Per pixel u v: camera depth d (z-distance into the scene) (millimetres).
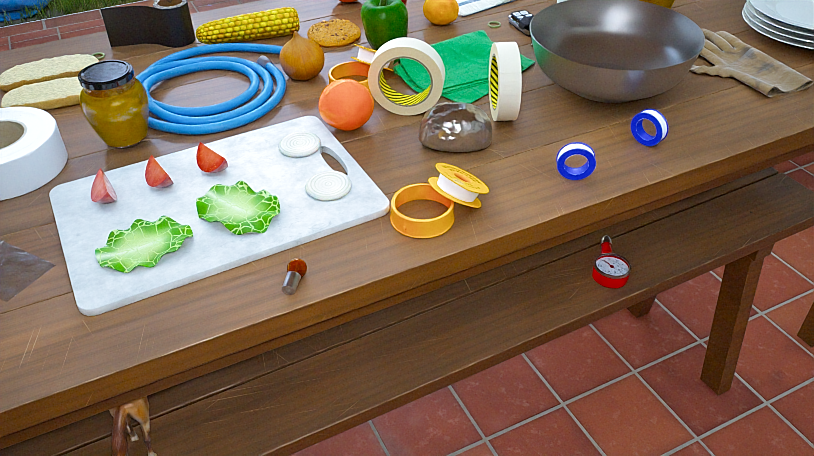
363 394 1050
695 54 1068
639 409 1556
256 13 1271
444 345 1119
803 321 1676
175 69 1174
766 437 1496
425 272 834
